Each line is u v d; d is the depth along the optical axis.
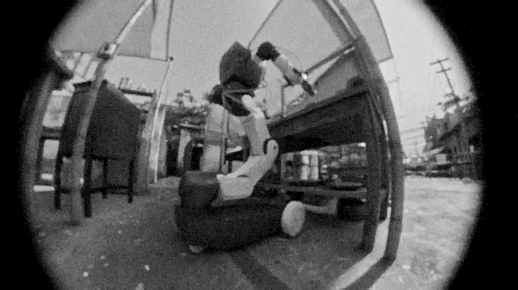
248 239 0.525
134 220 0.653
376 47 1.330
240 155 2.001
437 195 0.996
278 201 0.745
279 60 0.732
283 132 1.003
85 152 0.515
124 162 1.270
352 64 1.777
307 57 1.773
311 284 0.304
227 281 0.328
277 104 3.105
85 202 0.487
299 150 1.464
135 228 0.562
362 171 0.751
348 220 0.831
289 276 0.354
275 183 1.150
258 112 0.823
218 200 0.846
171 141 7.582
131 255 0.346
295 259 0.452
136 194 1.335
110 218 0.582
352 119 0.561
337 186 0.641
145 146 1.635
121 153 0.860
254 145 0.920
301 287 0.297
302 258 0.455
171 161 7.511
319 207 1.300
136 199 1.149
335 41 1.440
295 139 1.391
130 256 0.339
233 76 0.734
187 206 0.528
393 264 0.281
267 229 0.608
